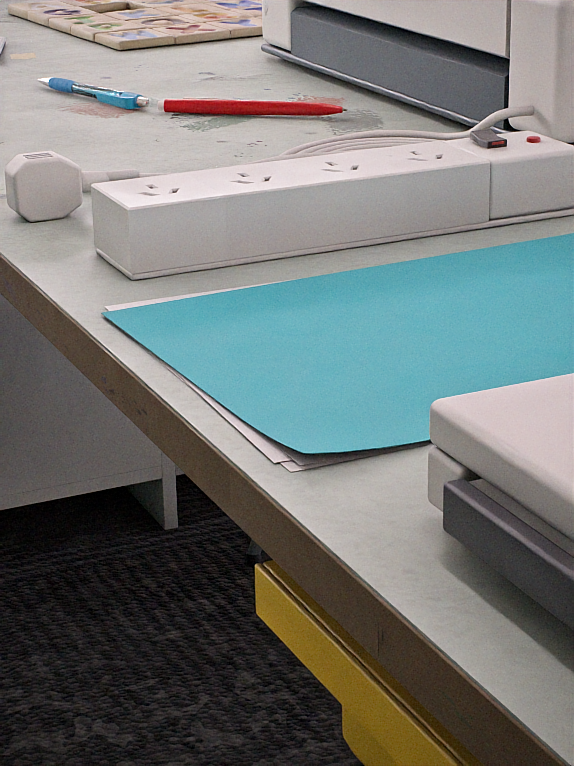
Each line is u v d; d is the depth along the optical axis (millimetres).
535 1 1059
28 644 1889
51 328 839
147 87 1341
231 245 872
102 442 2081
